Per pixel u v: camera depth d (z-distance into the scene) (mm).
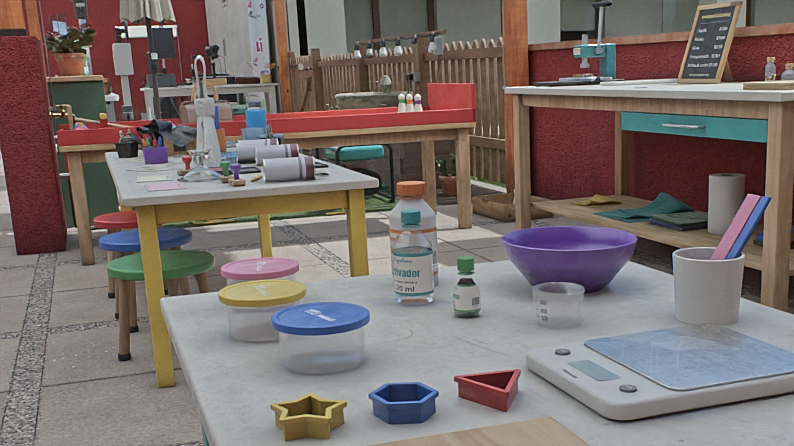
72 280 3415
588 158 4390
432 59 6034
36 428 1973
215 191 2110
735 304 905
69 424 1985
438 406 719
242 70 13205
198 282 2377
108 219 3084
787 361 738
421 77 6197
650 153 3902
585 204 3738
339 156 4956
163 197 2074
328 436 662
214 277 3373
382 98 6221
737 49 3310
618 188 3998
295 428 663
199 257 2378
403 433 668
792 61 3064
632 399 674
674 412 688
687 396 682
